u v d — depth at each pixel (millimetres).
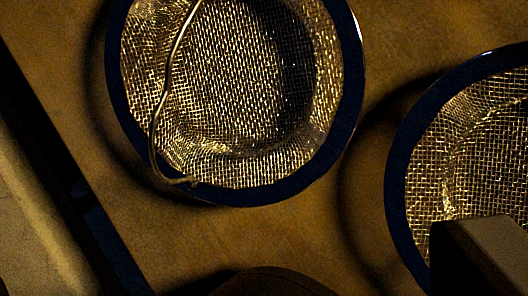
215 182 317
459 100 244
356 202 292
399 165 257
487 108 262
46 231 450
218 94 305
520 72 234
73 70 334
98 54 326
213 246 325
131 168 333
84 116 337
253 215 313
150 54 315
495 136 263
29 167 463
